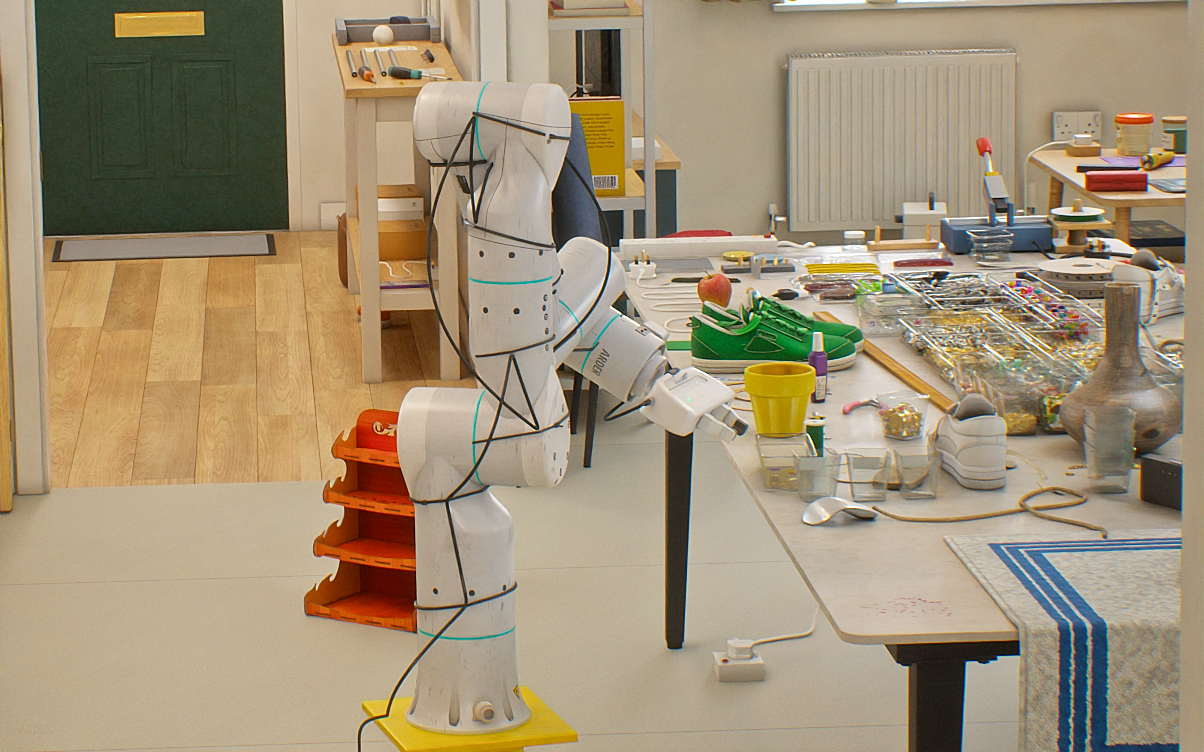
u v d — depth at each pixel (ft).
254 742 20.861
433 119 14.461
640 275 21.447
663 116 36.032
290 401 30.672
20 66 26.857
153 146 39.910
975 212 35.961
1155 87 36.117
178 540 25.810
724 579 24.324
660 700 21.507
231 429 29.589
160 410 30.429
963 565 14.584
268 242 39.284
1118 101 36.130
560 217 27.844
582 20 28.905
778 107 36.049
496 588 14.633
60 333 34.154
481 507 14.615
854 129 35.788
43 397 27.300
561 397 14.555
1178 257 33.123
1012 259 22.003
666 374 15.529
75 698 21.857
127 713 21.512
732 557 24.919
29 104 26.949
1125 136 34.335
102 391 31.311
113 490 27.459
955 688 13.970
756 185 36.166
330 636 23.126
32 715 21.519
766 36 35.934
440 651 14.667
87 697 21.872
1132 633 13.580
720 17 35.892
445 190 31.148
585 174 27.400
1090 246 21.796
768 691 21.640
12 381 27.275
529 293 14.389
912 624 13.708
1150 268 20.009
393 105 31.054
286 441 29.070
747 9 35.887
